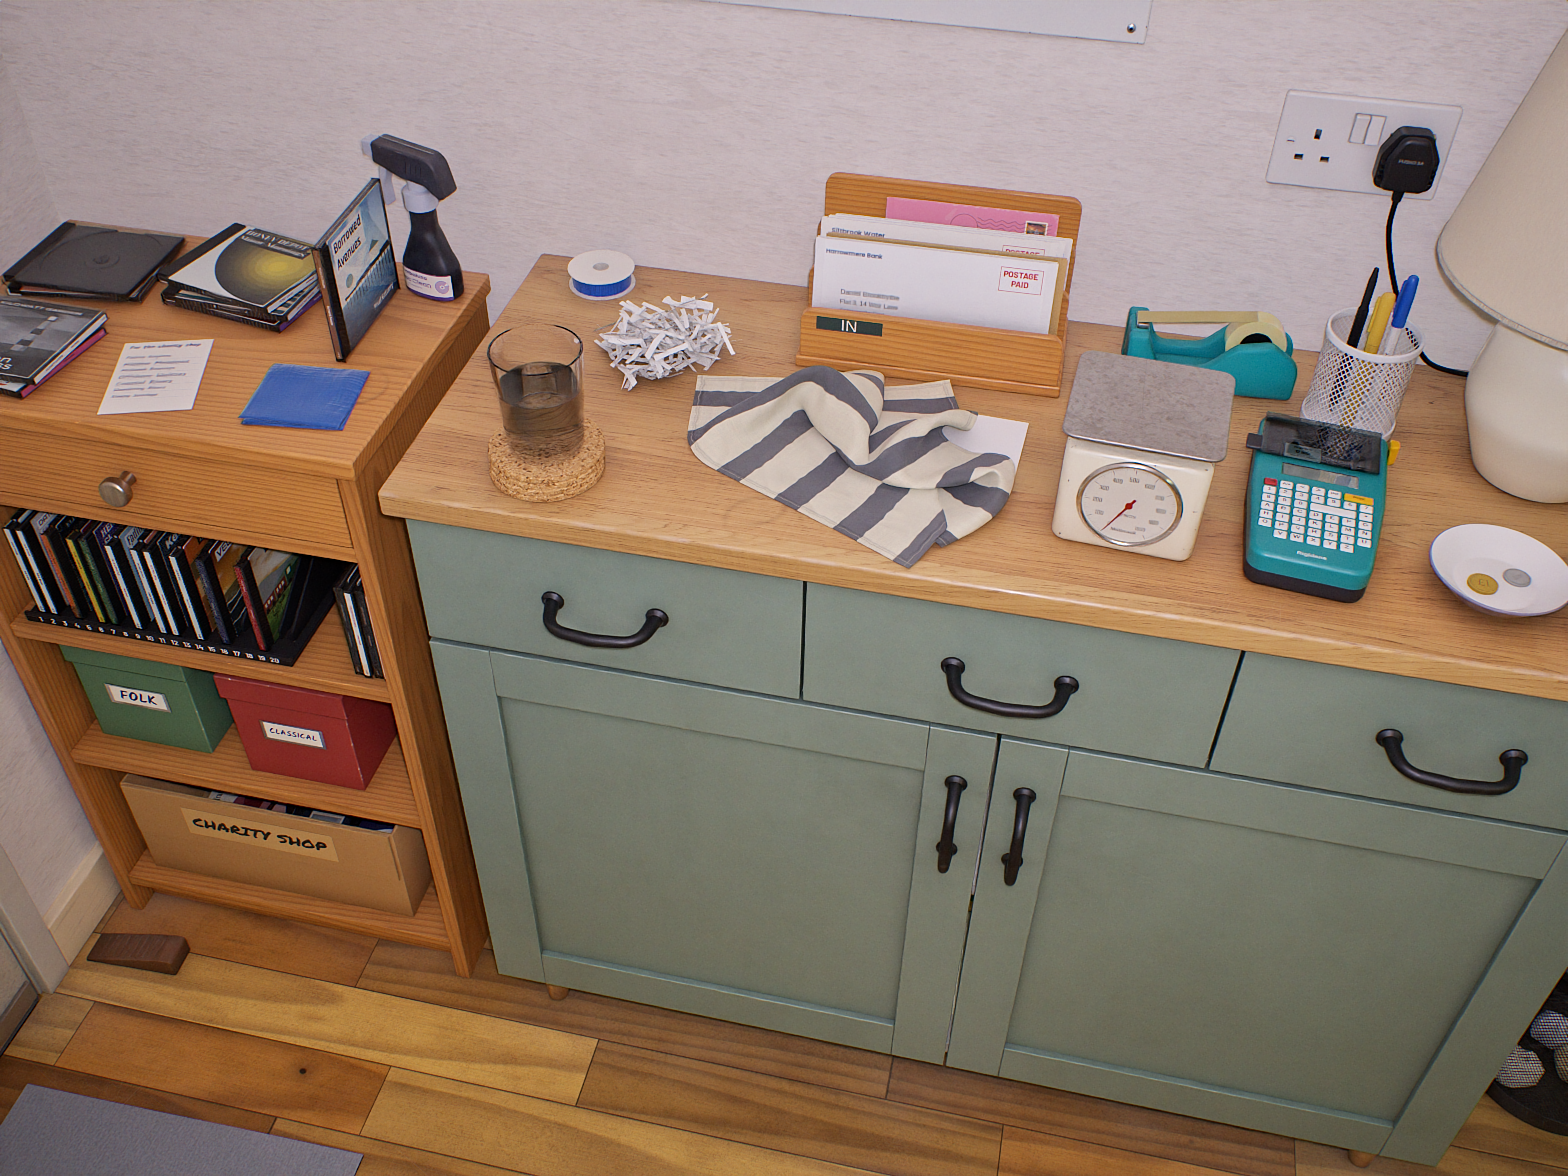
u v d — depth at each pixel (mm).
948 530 1205
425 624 1554
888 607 1219
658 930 1626
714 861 1519
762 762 1398
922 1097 1769
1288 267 1383
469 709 1429
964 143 1372
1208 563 1192
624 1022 1839
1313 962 1415
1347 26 1231
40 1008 1843
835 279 1352
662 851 1527
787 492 1251
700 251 1511
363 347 1446
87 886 1894
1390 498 1258
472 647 1371
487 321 1592
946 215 1385
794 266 1498
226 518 1410
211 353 1435
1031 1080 1647
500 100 1447
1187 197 1359
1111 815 1340
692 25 1354
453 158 1502
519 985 1876
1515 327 1101
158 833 1854
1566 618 1149
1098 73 1302
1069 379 1385
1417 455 1304
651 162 1456
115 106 1550
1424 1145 1563
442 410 1335
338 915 1862
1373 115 1266
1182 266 1406
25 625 1600
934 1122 1746
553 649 1345
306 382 1392
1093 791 1312
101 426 1346
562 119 1446
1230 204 1355
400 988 1871
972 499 1238
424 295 1510
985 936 1489
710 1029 1833
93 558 1522
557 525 1225
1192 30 1260
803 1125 1741
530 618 1324
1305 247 1366
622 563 1253
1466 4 1200
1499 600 1151
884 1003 1624
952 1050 1642
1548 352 1168
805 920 1553
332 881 1848
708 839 1496
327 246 1354
